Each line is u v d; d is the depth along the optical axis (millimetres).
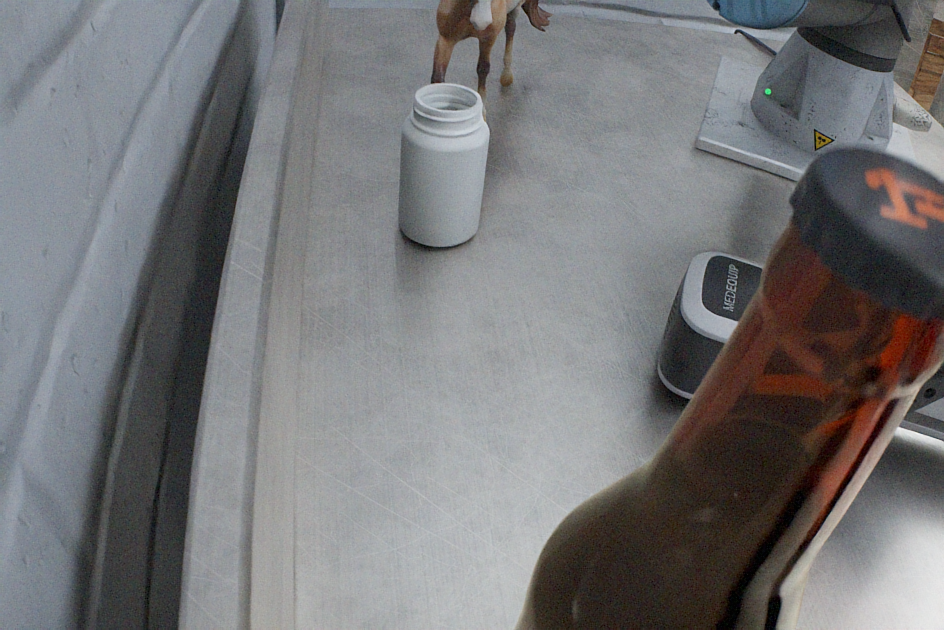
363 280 396
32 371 206
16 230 194
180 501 392
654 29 732
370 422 328
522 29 684
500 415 339
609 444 332
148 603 307
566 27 702
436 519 295
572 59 642
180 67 402
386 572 275
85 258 259
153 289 359
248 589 166
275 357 250
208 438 194
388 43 629
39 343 213
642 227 459
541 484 313
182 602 160
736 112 580
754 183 518
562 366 365
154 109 351
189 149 438
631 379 363
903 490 325
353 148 493
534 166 498
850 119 519
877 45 484
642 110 582
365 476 307
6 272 188
